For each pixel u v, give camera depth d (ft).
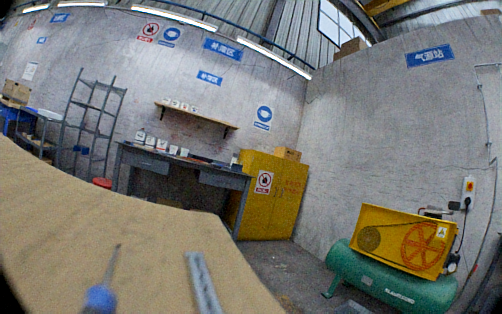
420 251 1.669
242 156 7.013
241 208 5.204
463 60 1.712
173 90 6.073
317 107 8.024
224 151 7.117
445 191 2.294
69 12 2.529
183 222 1.058
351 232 4.656
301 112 8.966
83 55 3.834
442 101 2.661
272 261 4.817
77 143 4.058
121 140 5.160
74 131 4.026
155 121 5.802
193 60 6.363
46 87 2.840
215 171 4.845
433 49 2.726
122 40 4.748
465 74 1.758
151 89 5.649
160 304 0.319
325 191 6.297
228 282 0.572
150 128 5.718
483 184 1.204
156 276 0.449
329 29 10.734
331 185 6.115
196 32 6.305
